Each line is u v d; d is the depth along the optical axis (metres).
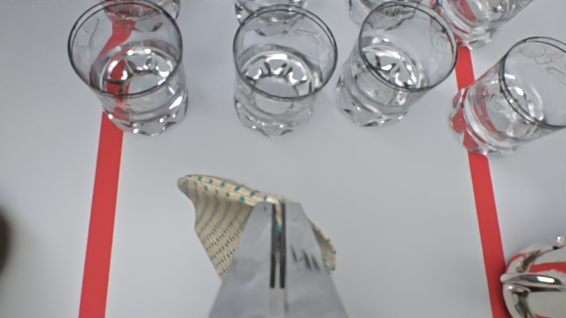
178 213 0.368
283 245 0.156
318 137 0.404
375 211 0.389
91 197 0.363
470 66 0.448
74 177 0.367
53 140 0.374
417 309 0.367
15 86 0.384
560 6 0.487
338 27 0.443
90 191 0.365
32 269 0.341
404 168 0.405
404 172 0.403
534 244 0.373
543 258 0.341
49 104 0.383
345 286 0.366
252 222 0.166
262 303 0.130
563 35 0.475
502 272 0.385
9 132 0.372
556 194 0.415
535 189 0.414
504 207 0.405
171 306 0.345
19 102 0.381
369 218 0.386
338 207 0.386
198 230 0.334
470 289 0.377
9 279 0.337
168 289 0.348
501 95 0.340
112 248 0.353
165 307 0.344
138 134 0.384
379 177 0.399
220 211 0.266
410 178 0.402
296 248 0.153
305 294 0.133
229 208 0.240
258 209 0.174
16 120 0.375
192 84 0.405
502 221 0.400
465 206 0.400
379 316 0.361
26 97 0.383
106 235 0.355
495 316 0.373
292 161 0.394
